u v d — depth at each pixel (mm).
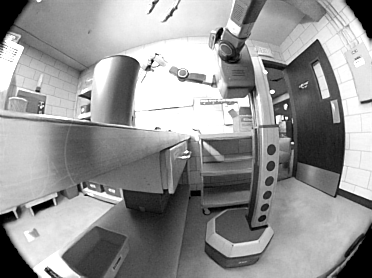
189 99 1539
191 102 1537
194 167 1535
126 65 344
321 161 817
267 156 501
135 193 817
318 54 581
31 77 542
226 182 1494
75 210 791
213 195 1244
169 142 316
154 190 308
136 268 265
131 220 668
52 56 864
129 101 392
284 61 1413
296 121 1427
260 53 1413
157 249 425
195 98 1548
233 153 1494
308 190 895
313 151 996
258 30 1203
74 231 480
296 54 1066
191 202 1361
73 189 1080
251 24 235
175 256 381
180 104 1549
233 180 1486
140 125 1609
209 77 798
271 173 493
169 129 1426
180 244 475
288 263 209
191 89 1535
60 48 845
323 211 421
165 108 1580
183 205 930
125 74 349
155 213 795
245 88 519
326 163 718
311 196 752
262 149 511
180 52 1576
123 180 318
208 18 1146
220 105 1518
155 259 349
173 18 1141
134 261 308
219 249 439
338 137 541
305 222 469
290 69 1275
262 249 344
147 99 1591
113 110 342
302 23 593
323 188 682
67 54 1088
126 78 356
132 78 381
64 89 1442
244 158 1478
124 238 405
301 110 1233
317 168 877
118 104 351
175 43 1587
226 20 1146
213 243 492
